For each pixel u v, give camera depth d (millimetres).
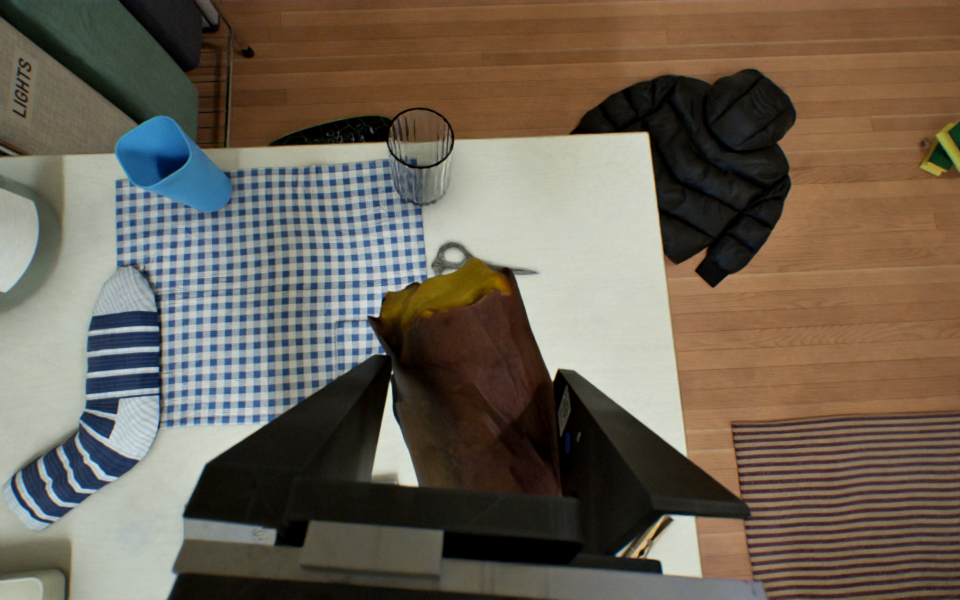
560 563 91
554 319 521
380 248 531
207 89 1514
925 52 1584
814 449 1350
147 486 485
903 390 1392
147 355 492
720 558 1305
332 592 75
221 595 74
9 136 717
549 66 1550
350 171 545
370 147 552
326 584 76
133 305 493
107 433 470
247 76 1524
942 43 1591
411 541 77
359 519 79
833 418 1365
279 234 532
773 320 1420
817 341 1412
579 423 144
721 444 1356
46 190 536
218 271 523
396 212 538
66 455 471
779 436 1353
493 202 543
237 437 494
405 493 82
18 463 486
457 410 169
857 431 1359
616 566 98
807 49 1578
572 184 549
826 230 1471
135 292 498
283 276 524
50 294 516
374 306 520
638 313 524
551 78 1543
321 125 1456
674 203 1425
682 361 1395
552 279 529
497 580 78
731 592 79
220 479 86
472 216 540
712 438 1359
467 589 77
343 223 535
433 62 1545
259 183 541
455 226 537
